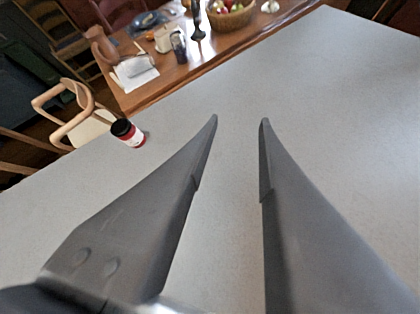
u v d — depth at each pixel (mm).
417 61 363
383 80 358
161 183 54
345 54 411
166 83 592
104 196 365
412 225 243
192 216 309
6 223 383
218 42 640
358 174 287
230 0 637
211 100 429
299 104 372
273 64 443
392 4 1326
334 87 374
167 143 395
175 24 637
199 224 301
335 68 397
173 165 62
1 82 1379
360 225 255
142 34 776
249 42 637
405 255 231
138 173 374
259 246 268
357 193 275
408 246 234
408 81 346
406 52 378
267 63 449
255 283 249
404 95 334
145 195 50
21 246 350
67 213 364
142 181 56
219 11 607
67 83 869
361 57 397
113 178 381
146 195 50
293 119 358
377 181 277
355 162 296
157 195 50
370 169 287
